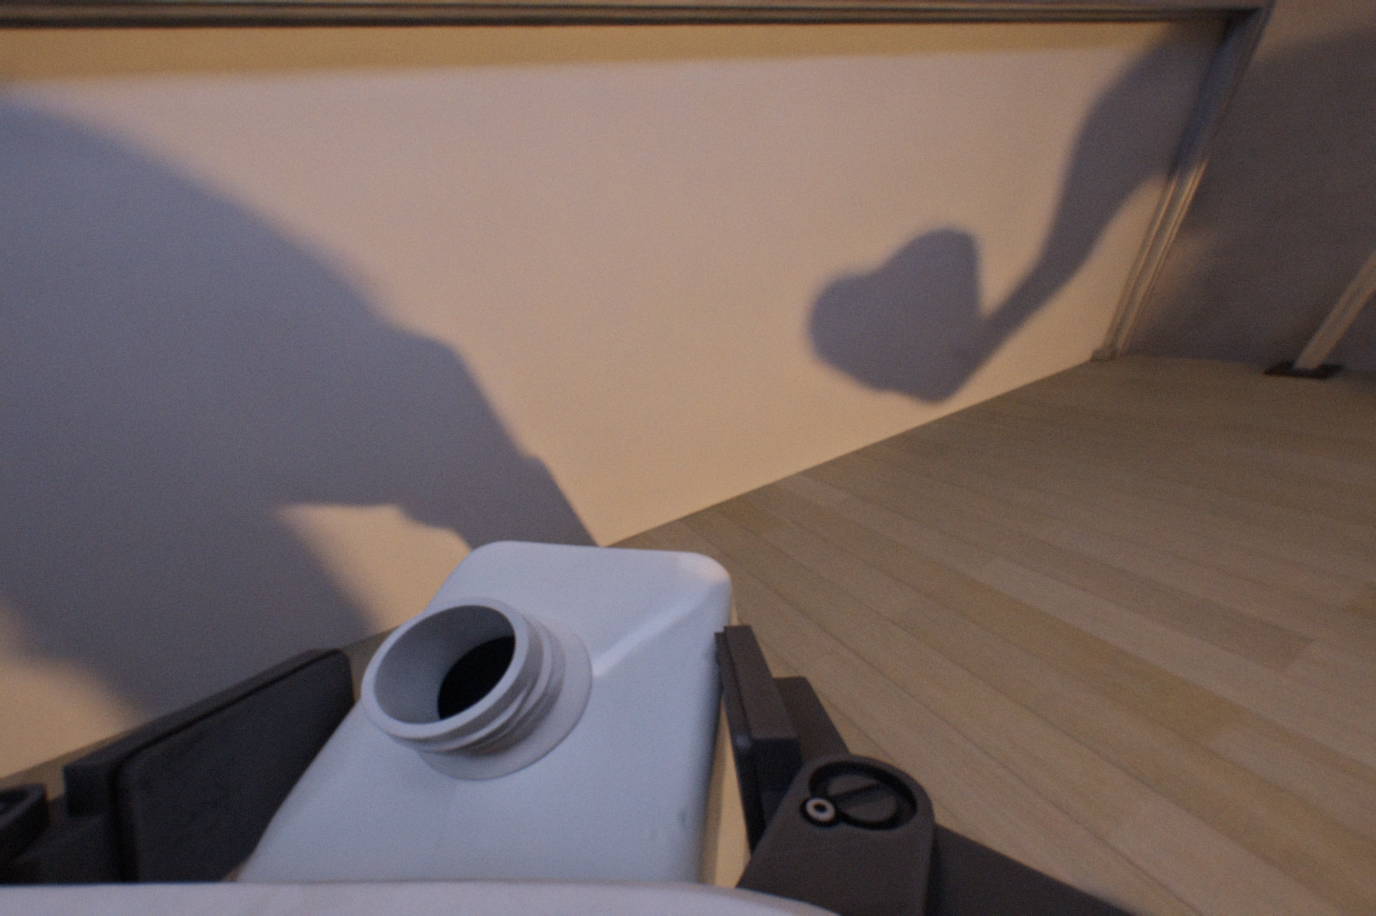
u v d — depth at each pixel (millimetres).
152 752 59
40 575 343
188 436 341
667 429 531
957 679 338
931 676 344
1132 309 825
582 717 73
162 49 252
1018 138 545
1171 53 586
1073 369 865
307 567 428
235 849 67
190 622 407
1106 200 675
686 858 63
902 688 339
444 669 79
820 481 639
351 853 66
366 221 325
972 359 725
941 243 575
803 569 477
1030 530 473
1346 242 757
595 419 484
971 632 373
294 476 385
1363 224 737
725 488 624
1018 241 635
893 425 720
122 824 57
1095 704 305
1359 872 216
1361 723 270
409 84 300
